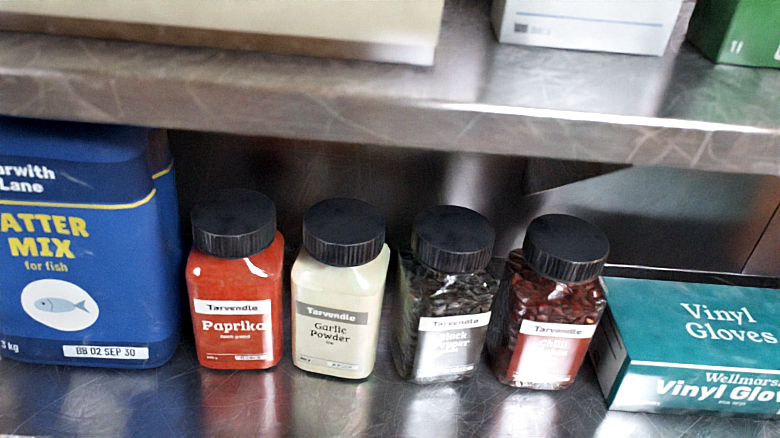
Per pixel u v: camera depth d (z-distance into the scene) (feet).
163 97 1.121
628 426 1.951
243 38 1.217
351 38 1.214
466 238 1.775
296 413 1.892
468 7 1.609
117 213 1.624
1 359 1.968
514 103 1.137
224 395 1.924
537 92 1.188
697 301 2.102
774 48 1.380
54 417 1.813
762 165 1.184
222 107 1.131
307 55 1.238
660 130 1.143
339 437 1.835
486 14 1.572
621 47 1.398
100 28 1.210
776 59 1.395
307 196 2.273
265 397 1.930
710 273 2.449
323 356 1.946
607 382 2.008
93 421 1.813
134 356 1.945
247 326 1.873
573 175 1.667
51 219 1.633
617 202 2.266
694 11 1.509
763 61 1.399
